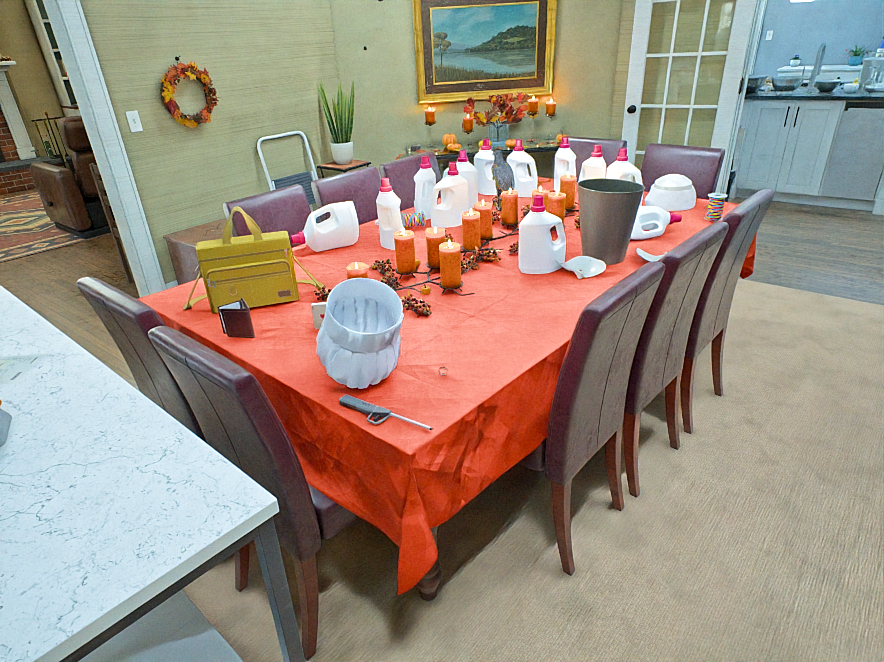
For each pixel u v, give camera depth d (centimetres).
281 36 414.8
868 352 311.5
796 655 170.7
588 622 181.5
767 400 278.1
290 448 145.7
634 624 180.4
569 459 179.0
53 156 756.9
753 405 275.1
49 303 423.2
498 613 185.4
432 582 184.9
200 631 160.7
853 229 476.7
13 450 123.9
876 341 321.0
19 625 87.3
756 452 246.4
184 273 384.7
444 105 477.0
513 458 174.8
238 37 391.5
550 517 219.3
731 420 265.9
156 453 120.3
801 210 526.5
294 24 420.2
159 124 367.0
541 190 276.6
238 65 396.1
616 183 236.9
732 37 414.0
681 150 319.4
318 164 466.7
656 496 226.5
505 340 184.2
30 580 94.2
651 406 277.8
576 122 493.2
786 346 320.6
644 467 241.0
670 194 290.9
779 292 380.3
